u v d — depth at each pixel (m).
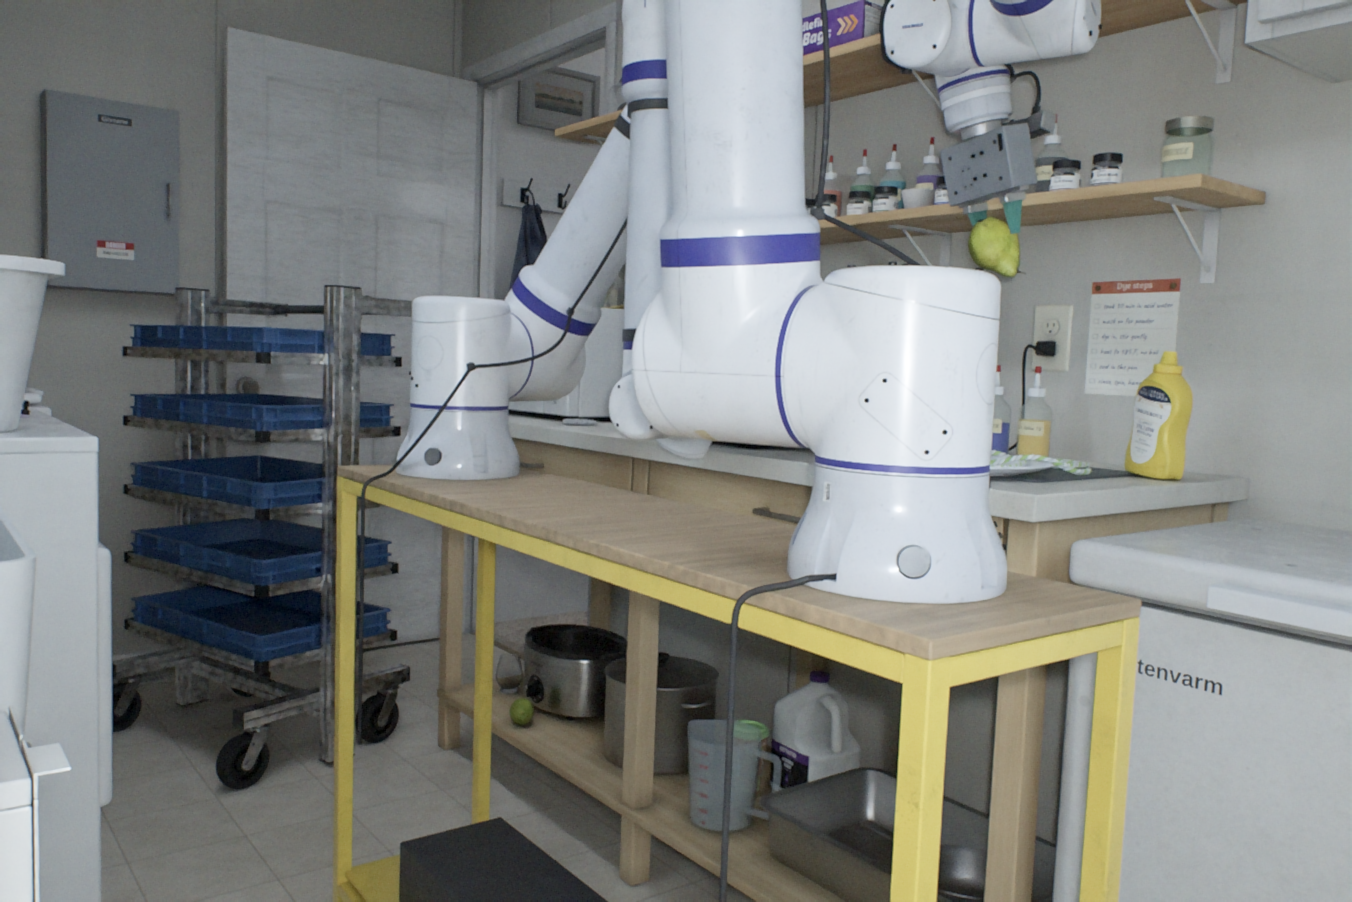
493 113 3.838
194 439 2.972
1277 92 1.630
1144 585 1.214
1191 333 1.743
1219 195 1.584
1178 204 1.654
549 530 1.203
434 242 3.698
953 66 1.385
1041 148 1.958
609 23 3.061
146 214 3.179
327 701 2.624
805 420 0.956
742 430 1.011
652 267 1.513
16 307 1.425
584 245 1.718
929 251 2.170
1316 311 1.592
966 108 1.473
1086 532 1.428
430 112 3.651
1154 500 1.481
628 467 2.076
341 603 1.767
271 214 3.341
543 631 2.791
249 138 3.272
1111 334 1.854
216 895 2.006
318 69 3.387
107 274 3.130
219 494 2.591
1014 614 0.857
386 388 3.630
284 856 2.170
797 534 0.965
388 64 3.533
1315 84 1.587
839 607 0.858
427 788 2.536
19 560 0.887
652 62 1.476
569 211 1.733
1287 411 1.627
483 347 1.644
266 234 3.336
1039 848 1.782
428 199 3.666
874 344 0.895
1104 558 1.253
